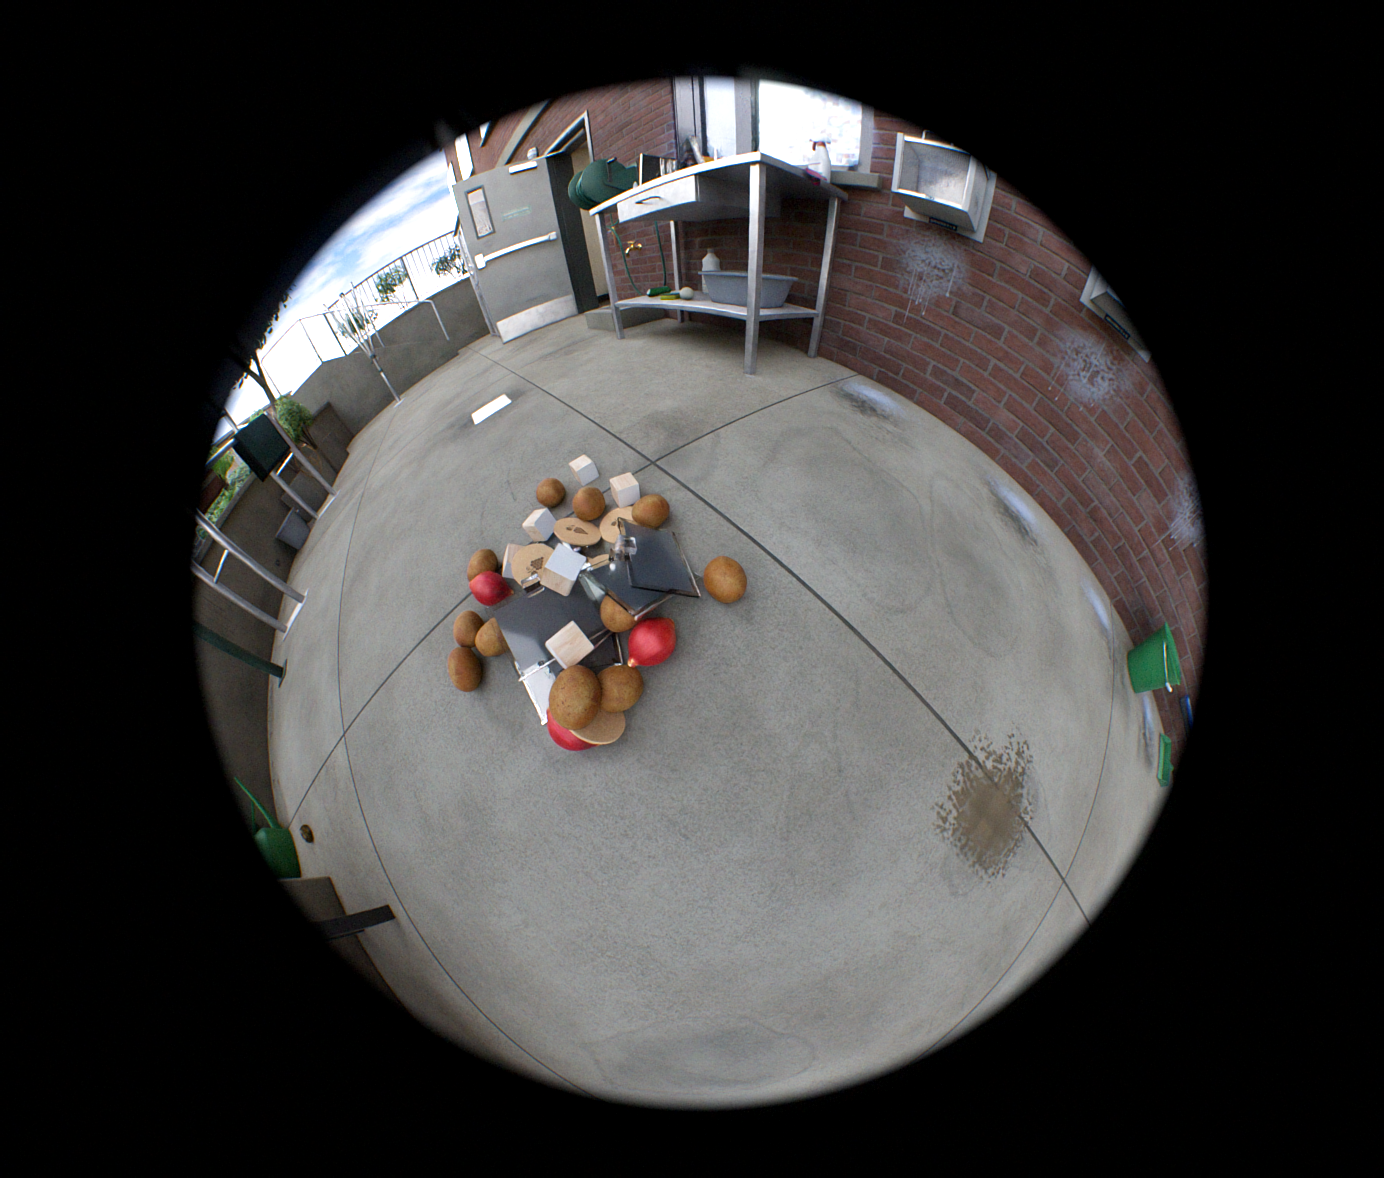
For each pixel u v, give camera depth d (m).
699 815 0.344
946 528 0.566
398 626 0.495
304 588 0.610
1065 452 0.427
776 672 0.439
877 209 0.325
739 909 0.267
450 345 2.351
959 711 0.375
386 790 0.308
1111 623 0.375
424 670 0.445
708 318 1.357
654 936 0.243
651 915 0.264
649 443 0.719
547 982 0.163
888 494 0.615
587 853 0.312
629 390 0.900
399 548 0.623
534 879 0.280
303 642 0.467
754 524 0.573
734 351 1.087
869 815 0.321
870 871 0.273
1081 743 0.257
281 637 0.475
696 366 0.989
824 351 1.050
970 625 0.448
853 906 0.246
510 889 0.263
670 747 0.393
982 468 0.705
